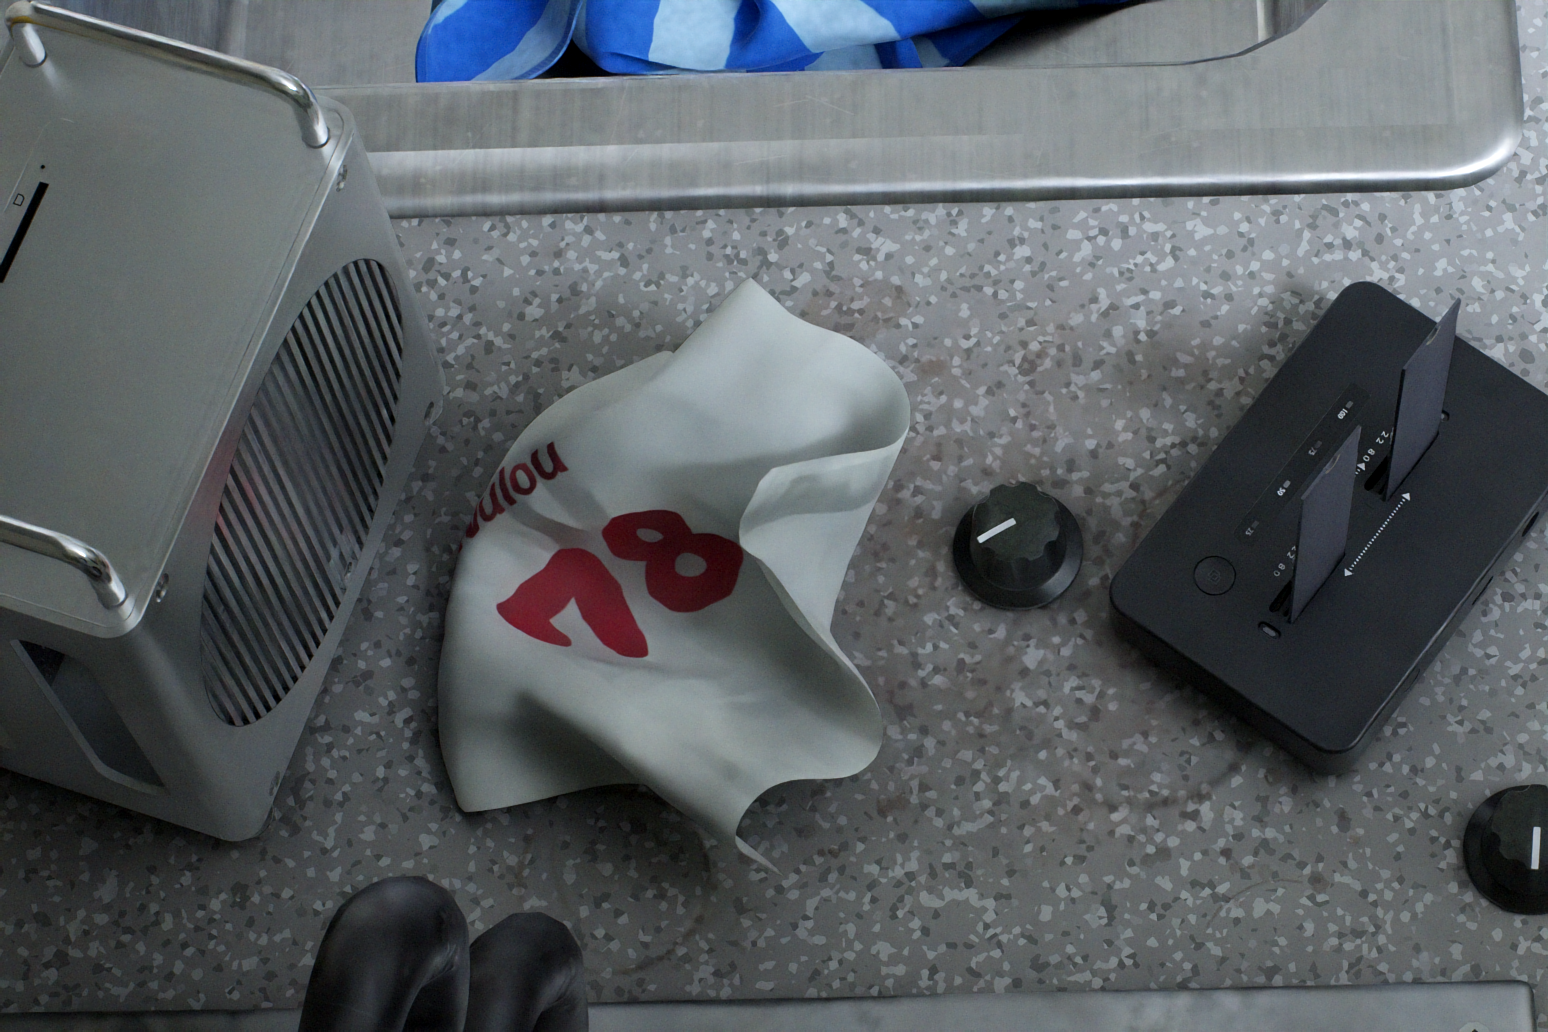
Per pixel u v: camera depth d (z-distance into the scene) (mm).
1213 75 1031
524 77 1214
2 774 963
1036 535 963
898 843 954
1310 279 1010
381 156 1024
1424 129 1023
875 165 1020
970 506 987
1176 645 951
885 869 951
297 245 858
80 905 950
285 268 856
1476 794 957
